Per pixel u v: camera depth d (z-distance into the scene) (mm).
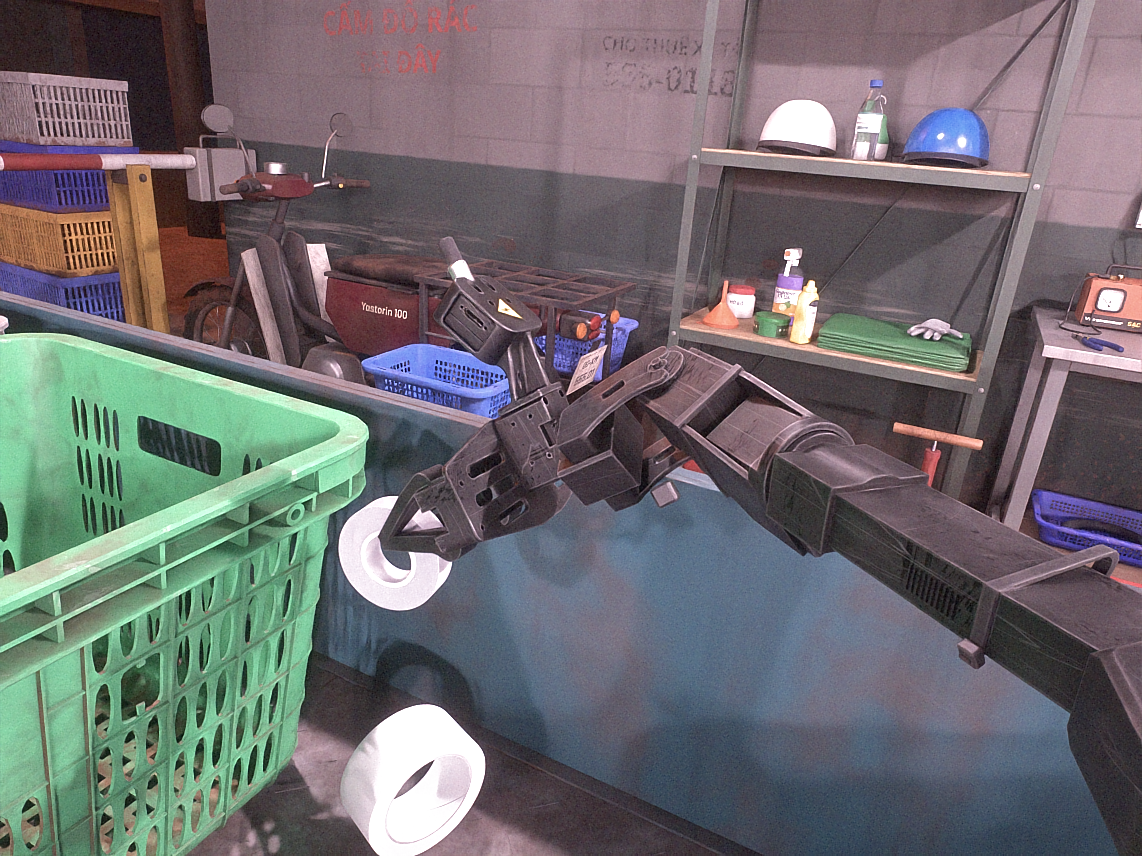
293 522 540
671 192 2808
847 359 2293
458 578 714
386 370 2132
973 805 546
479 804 678
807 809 611
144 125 17134
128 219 3253
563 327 2397
